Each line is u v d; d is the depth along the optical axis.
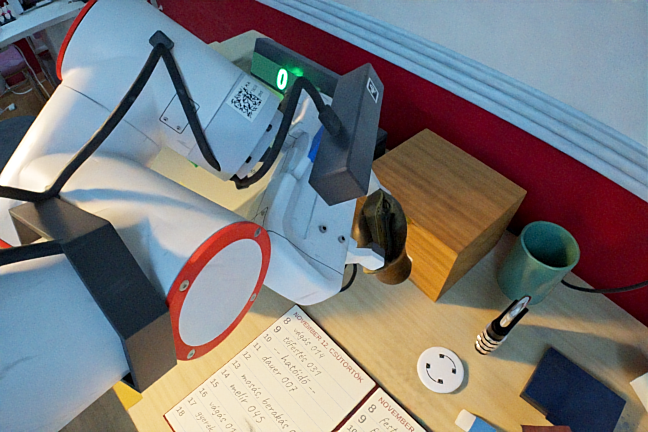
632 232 0.447
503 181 0.485
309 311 0.506
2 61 1.637
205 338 0.196
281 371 0.448
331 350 0.463
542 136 0.469
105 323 0.145
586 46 0.380
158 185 0.197
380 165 0.509
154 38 0.221
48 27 1.244
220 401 0.427
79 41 0.214
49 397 0.126
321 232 0.275
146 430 0.414
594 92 0.400
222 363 0.465
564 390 0.412
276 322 0.488
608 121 0.404
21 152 0.212
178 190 0.198
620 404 0.396
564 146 0.453
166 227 0.172
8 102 2.284
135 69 0.225
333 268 0.268
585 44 0.379
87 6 0.210
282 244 0.241
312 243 0.266
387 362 0.461
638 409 0.404
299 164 0.281
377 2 0.567
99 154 0.215
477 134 0.563
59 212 0.167
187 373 0.457
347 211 0.303
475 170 0.499
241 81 0.258
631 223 0.442
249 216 0.284
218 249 0.172
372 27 0.589
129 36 0.222
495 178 0.489
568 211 0.509
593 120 0.413
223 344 0.480
